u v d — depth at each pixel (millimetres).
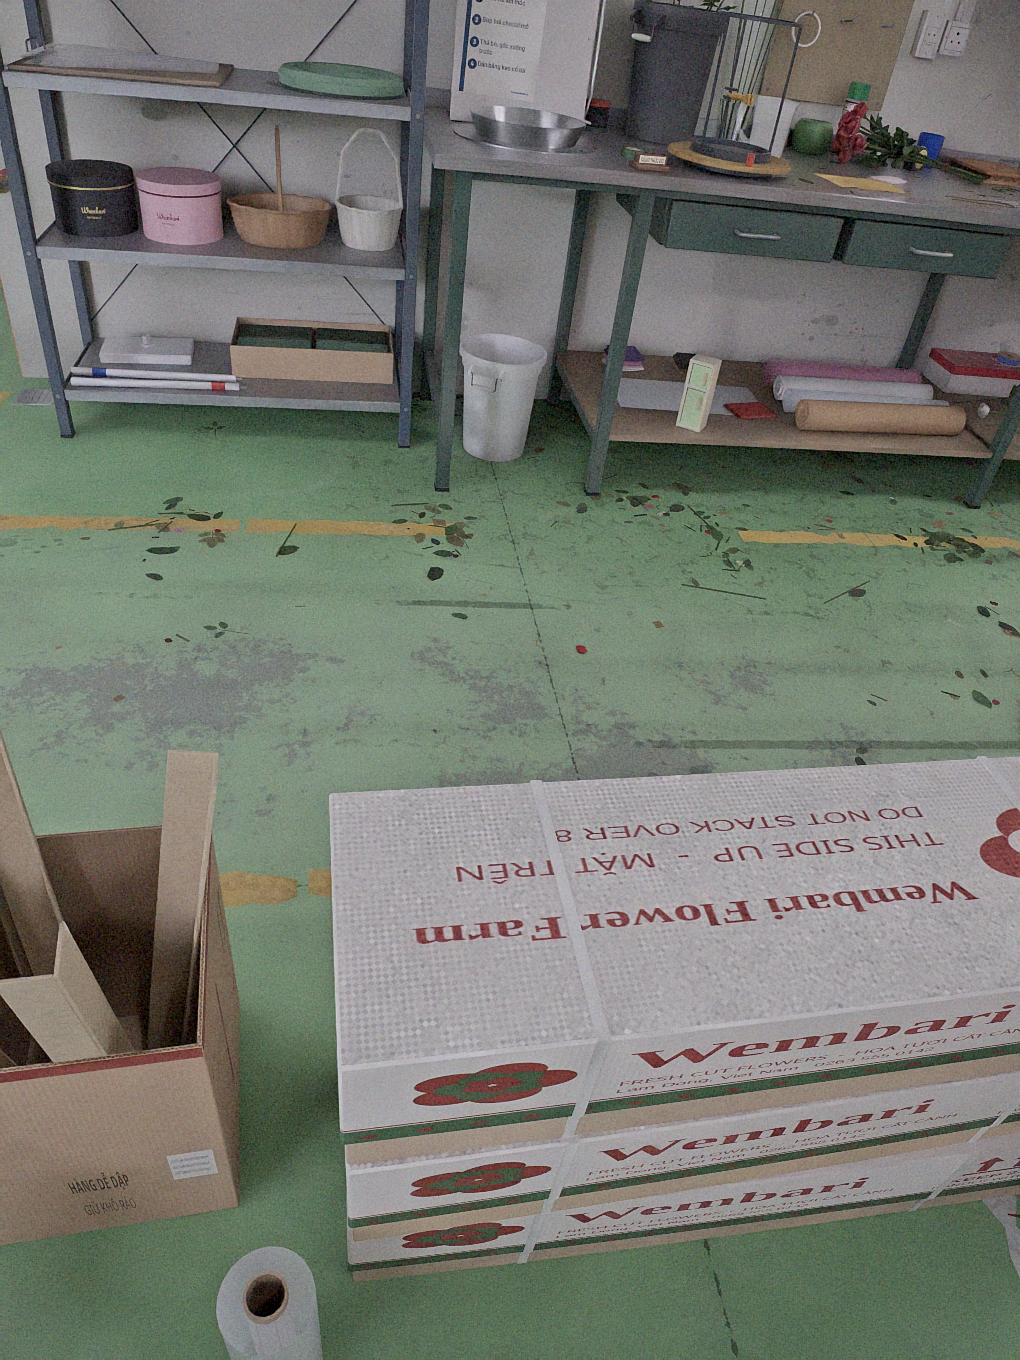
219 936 1133
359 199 2681
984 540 2844
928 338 3376
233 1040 1233
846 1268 1177
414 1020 746
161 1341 1034
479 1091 773
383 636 2117
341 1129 780
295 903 1525
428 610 2217
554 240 2959
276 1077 1293
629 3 2560
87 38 2427
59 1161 980
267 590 2207
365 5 2475
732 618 2339
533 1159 887
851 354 3374
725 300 3172
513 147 2239
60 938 743
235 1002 1303
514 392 2724
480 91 2440
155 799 1664
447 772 1801
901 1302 1152
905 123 2873
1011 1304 1162
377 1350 1053
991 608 2527
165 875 1034
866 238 2373
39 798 1634
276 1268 953
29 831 986
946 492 3091
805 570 2570
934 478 3170
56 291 2834
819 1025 806
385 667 2031
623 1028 761
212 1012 1002
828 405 2796
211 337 2999
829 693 2139
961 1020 857
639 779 994
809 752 1968
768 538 2689
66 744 1743
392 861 870
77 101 2518
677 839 932
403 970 781
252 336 2861
